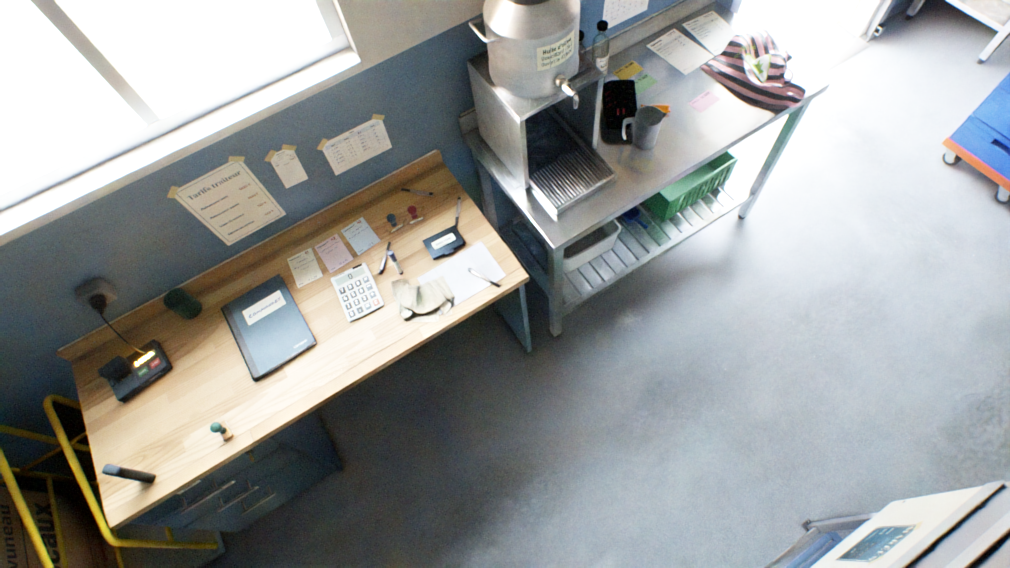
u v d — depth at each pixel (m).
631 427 2.296
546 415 2.349
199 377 1.700
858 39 3.226
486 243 1.843
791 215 2.710
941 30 3.210
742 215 2.684
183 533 2.208
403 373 2.492
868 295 2.482
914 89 3.019
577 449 2.272
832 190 2.758
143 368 1.687
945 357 2.324
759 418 2.270
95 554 2.151
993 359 2.304
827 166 2.829
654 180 1.810
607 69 2.067
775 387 2.324
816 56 3.195
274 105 1.465
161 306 1.797
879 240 2.606
